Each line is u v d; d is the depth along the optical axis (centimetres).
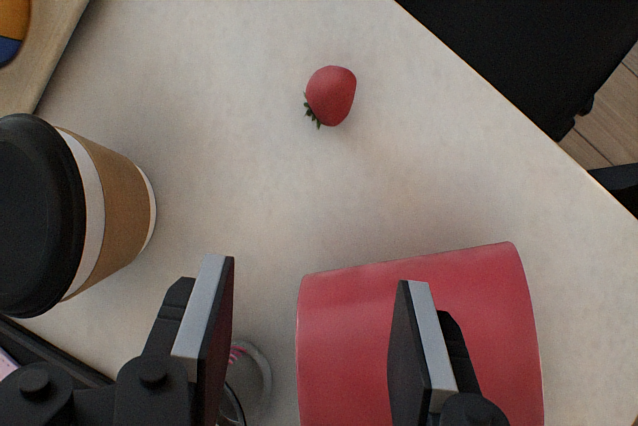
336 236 30.3
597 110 96.7
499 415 9.6
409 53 29.5
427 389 10.2
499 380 21.2
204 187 31.4
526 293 21.9
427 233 29.5
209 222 31.4
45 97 32.9
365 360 22.3
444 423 9.3
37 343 32.6
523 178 28.7
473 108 29.0
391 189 29.8
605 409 28.2
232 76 31.0
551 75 50.8
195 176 31.5
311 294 24.4
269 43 30.6
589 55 50.3
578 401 28.4
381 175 29.8
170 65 31.6
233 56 31.0
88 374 32.1
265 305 31.0
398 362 12.8
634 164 35.5
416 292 12.9
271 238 30.8
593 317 28.2
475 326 21.8
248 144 30.9
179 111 31.5
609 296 28.1
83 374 32.2
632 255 27.8
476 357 21.5
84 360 32.8
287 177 30.6
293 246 30.7
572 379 28.4
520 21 51.4
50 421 8.3
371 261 30.0
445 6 52.6
